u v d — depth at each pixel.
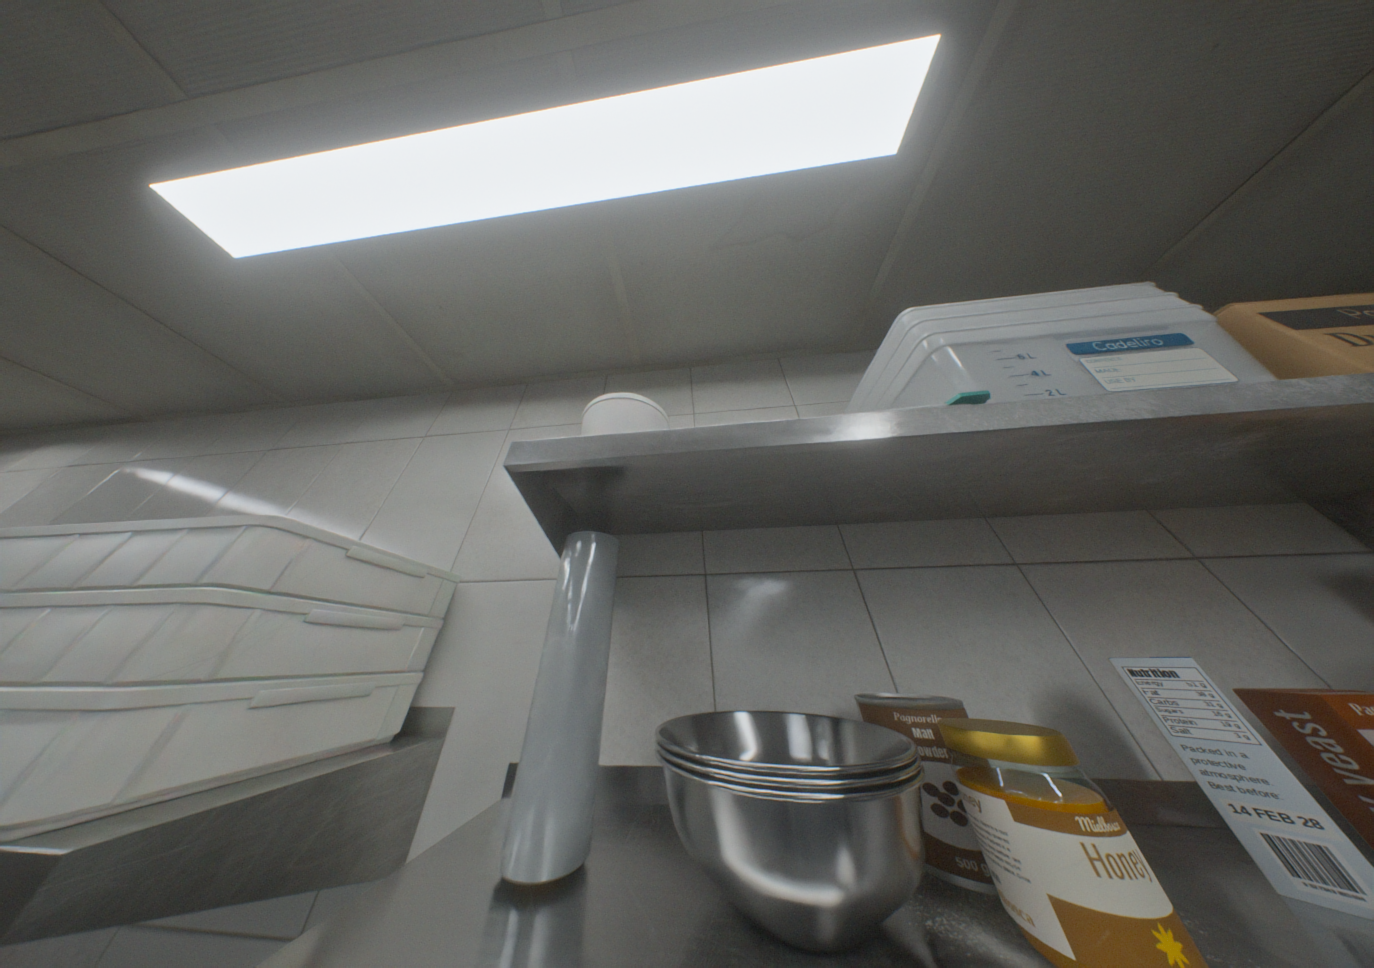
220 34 0.390
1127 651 0.391
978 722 0.240
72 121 0.452
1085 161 0.495
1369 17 0.384
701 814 0.195
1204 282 0.657
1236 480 0.404
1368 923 0.195
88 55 0.403
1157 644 0.392
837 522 0.522
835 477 0.391
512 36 0.391
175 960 0.336
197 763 0.245
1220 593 0.415
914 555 0.489
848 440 0.274
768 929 0.182
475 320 0.721
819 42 0.398
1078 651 0.397
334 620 0.340
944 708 0.280
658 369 0.844
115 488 0.829
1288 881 0.218
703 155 0.439
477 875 0.243
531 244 0.590
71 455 0.951
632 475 0.384
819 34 0.393
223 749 0.259
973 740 0.212
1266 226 0.572
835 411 0.685
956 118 0.453
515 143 0.428
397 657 0.409
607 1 0.372
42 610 0.264
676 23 0.384
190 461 0.861
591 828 0.263
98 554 0.293
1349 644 0.371
